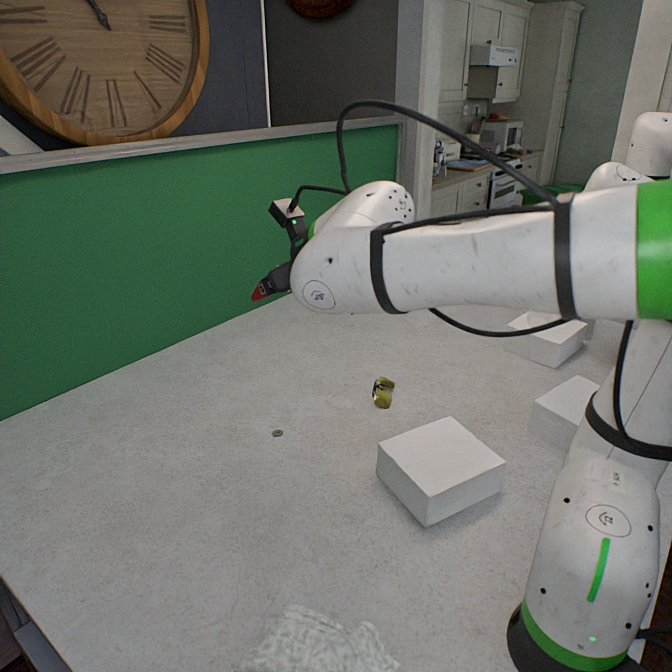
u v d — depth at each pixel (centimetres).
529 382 131.7
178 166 136.8
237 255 162.5
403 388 129.7
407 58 219.8
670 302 41.2
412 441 98.3
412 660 68.4
